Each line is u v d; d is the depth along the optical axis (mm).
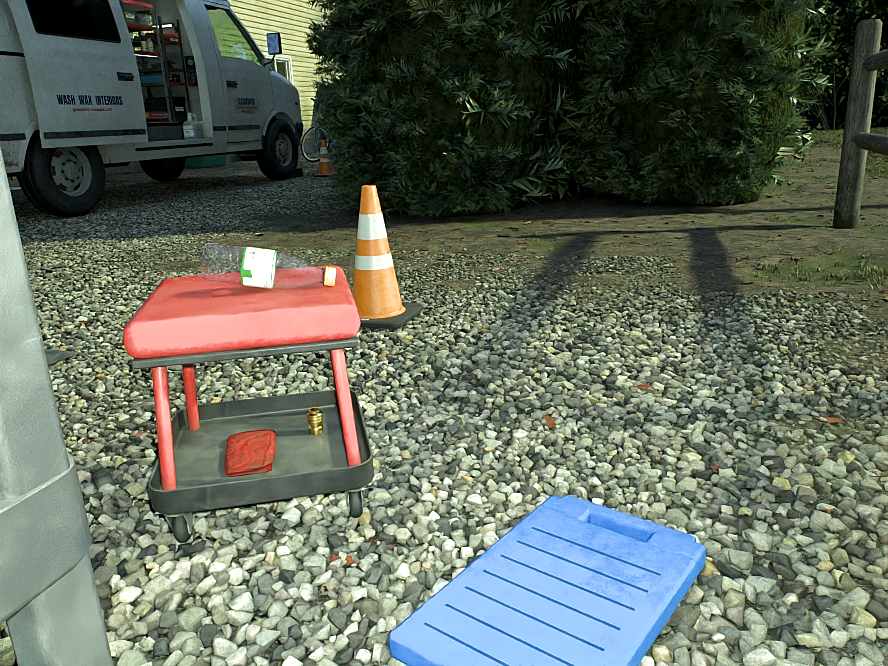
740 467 1369
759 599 1005
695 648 926
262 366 2074
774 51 4414
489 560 1034
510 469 1395
